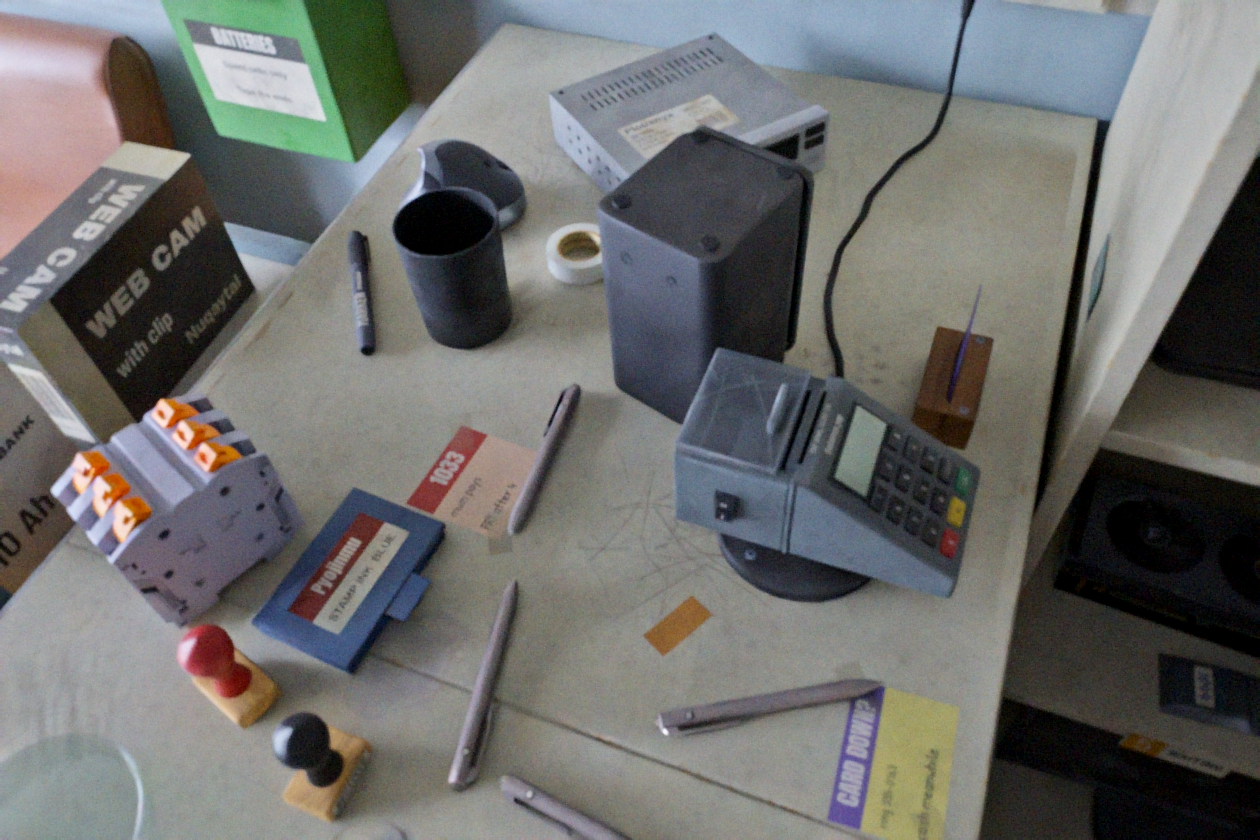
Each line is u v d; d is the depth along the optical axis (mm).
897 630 598
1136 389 641
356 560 632
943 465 589
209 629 547
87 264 766
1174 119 586
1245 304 652
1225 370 625
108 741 582
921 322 756
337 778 542
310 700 591
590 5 1015
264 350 777
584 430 709
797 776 547
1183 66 604
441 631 615
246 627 624
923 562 556
